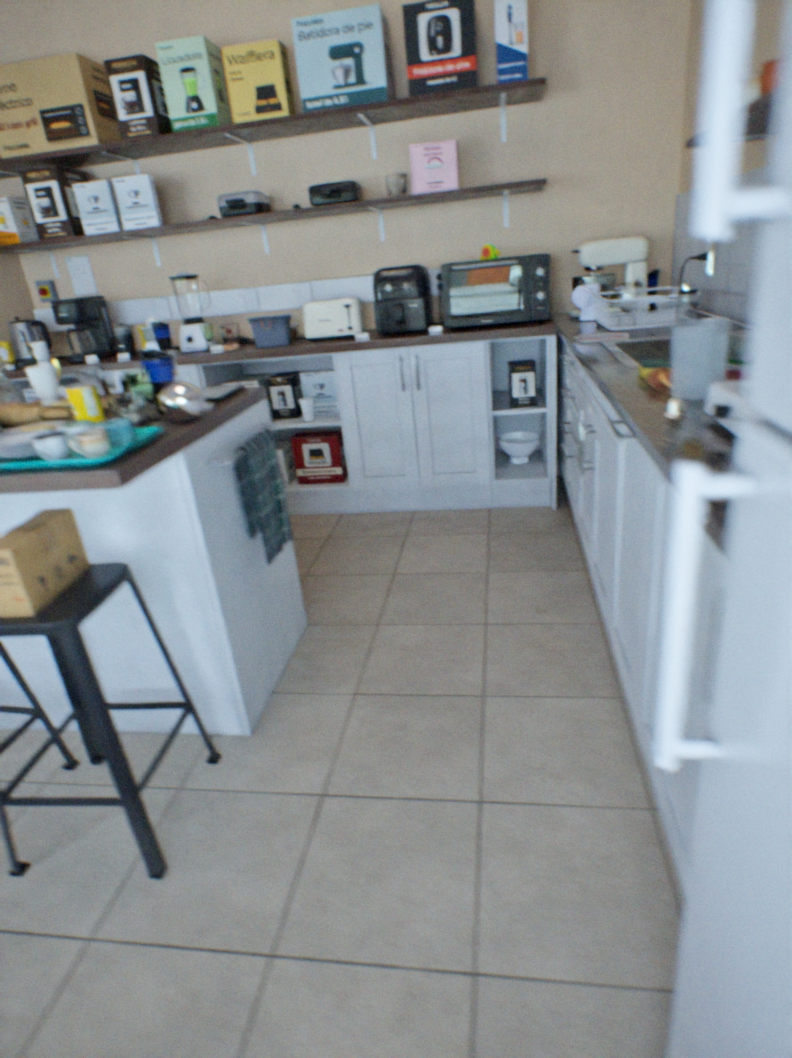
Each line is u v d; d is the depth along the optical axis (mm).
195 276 3116
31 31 3121
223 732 1828
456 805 1517
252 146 3184
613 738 1670
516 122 2981
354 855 1415
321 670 2083
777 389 485
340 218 3259
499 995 1119
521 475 3186
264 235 3340
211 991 1173
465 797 1537
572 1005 1093
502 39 2592
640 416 1226
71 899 1381
